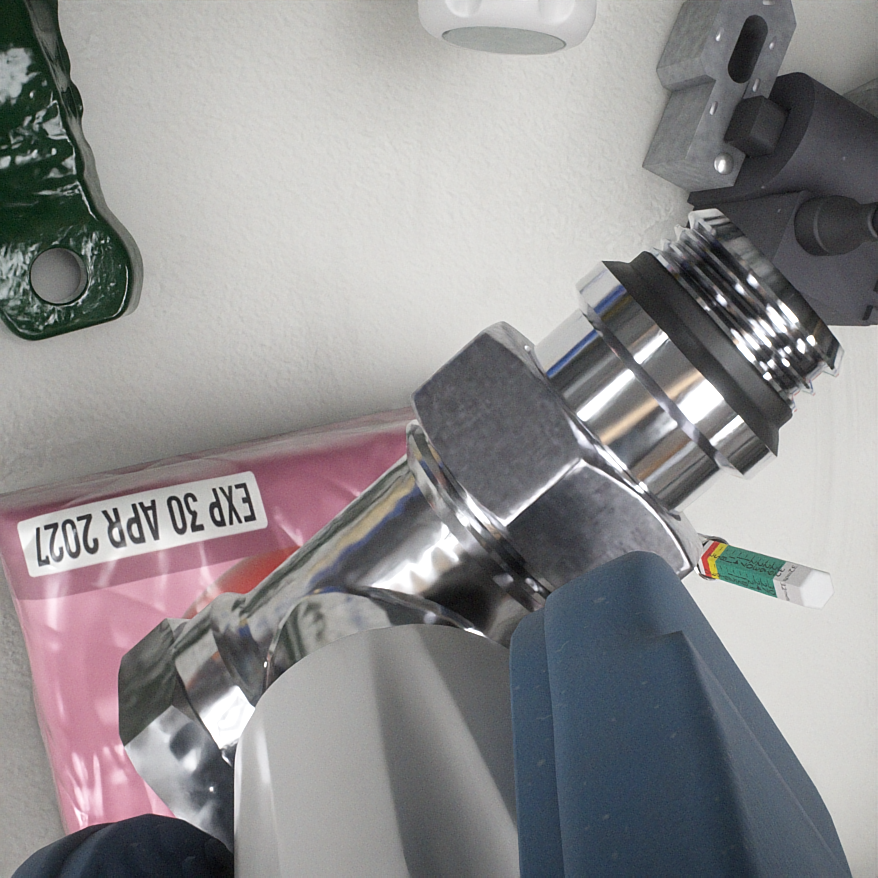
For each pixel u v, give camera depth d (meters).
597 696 0.088
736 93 0.326
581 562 0.129
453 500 0.131
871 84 0.355
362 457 0.281
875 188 0.317
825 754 0.376
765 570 0.276
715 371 0.127
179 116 0.302
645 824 0.076
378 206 0.320
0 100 0.263
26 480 0.298
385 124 0.319
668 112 0.340
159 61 0.300
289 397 0.316
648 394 0.129
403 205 0.322
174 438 0.308
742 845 0.072
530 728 0.090
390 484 0.139
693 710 0.082
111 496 0.263
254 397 0.314
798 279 0.308
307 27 0.310
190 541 0.265
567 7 0.257
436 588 0.133
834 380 0.366
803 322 0.127
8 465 0.296
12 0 0.262
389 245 0.321
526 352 0.137
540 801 0.084
